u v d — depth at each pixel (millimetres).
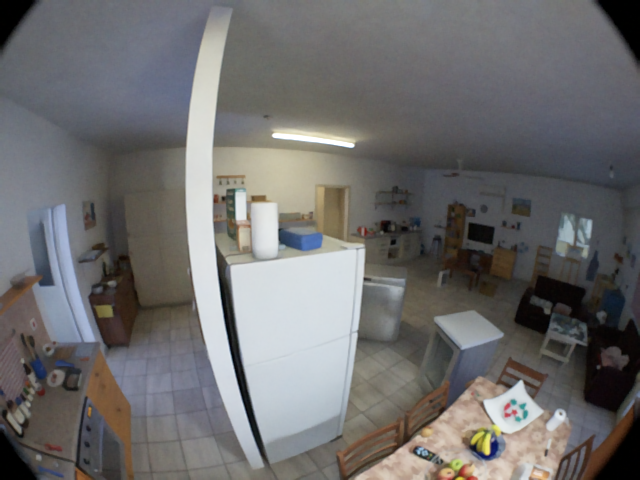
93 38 431
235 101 1906
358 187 6109
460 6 488
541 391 1418
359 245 1179
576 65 377
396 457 801
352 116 2462
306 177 5300
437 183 7112
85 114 1210
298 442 1287
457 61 957
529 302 2911
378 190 6287
